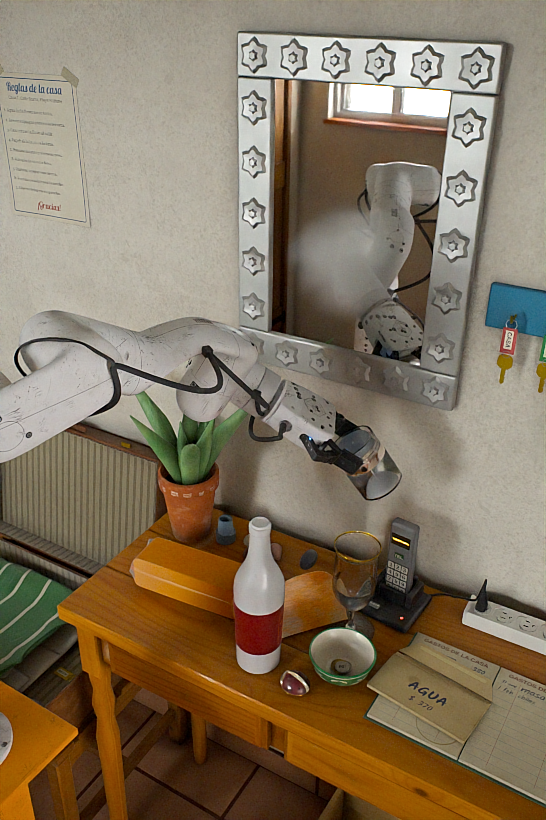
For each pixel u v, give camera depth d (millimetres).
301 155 1240
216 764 2017
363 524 1509
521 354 1205
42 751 1092
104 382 854
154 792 1945
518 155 1087
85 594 1422
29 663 1749
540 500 1293
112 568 1491
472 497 1358
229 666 1276
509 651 1313
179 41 1279
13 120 1532
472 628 1360
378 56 1105
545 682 1255
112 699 1524
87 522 1879
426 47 1069
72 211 1552
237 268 1409
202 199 1385
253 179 1293
